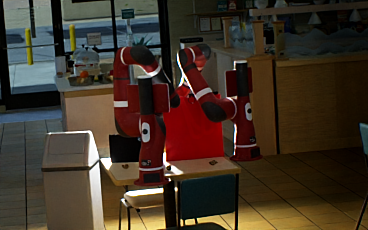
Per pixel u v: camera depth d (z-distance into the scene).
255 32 9.811
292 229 6.956
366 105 9.963
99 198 7.043
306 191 8.141
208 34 15.633
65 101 9.662
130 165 5.968
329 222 7.054
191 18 15.579
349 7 11.390
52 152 6.845
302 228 6.958
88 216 6.792
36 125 13.666
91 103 9.684
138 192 6.577
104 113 9.706
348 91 9.929
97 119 9.709
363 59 9.855
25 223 7.831
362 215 6.639
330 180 8.490
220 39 15.324
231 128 10.989
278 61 9.841
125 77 5.465
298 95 9.895
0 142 12.330
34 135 12.711
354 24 13.708
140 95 5.311
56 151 6.843
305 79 9.879
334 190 8.084
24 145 11.926
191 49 5.891
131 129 5.428
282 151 9.952
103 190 8.883
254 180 8.772
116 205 8.224
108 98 9.690
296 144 9.953
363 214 7.194
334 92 9.919
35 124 13.780
